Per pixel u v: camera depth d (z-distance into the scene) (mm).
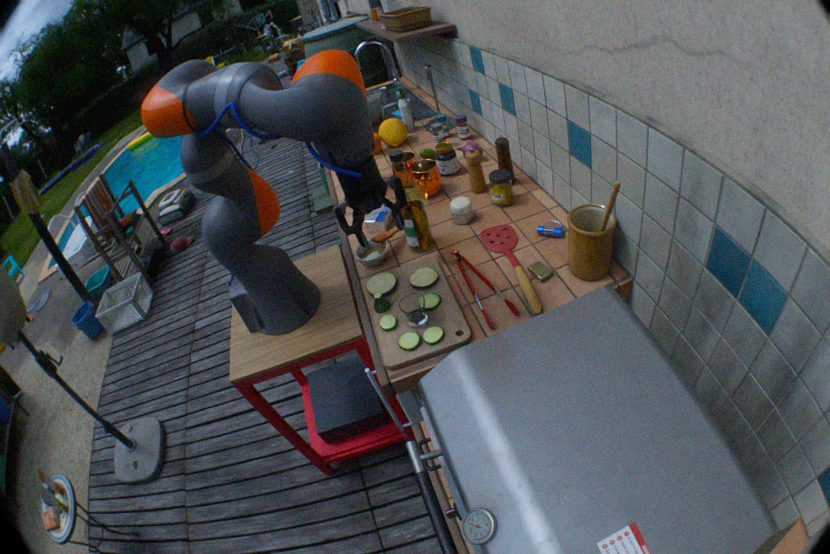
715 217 565
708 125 526
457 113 1806
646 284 863
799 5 204
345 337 1178
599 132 831
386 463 1640
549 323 744
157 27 13754
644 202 770
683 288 721
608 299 748
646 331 676
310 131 619
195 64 730
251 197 1013
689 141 585
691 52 482
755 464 532
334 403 1629
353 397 1634
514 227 1154
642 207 782
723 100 465
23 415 2227
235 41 17912
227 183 935
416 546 1332
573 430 580
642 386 597
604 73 751
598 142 853
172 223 3982
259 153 4745
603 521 456
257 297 1183
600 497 485
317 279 1400
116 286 2878
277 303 1198
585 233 856
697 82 505
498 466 576
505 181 1178
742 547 321
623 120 726
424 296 999
